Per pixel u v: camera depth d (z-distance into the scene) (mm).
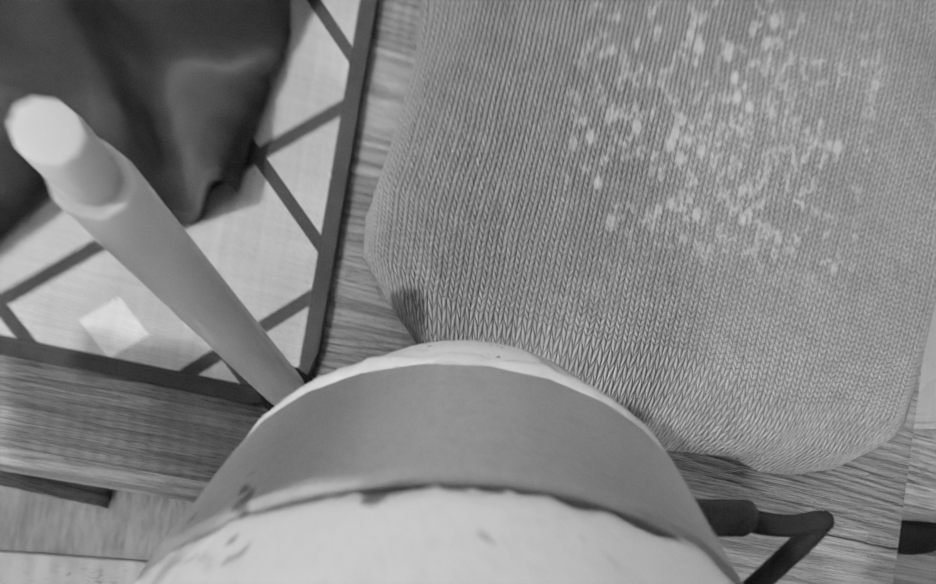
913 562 575
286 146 162
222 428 163
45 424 155
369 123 170
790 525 84
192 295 92
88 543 943
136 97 148
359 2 166
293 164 163
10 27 133
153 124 151
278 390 137
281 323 162
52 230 152
